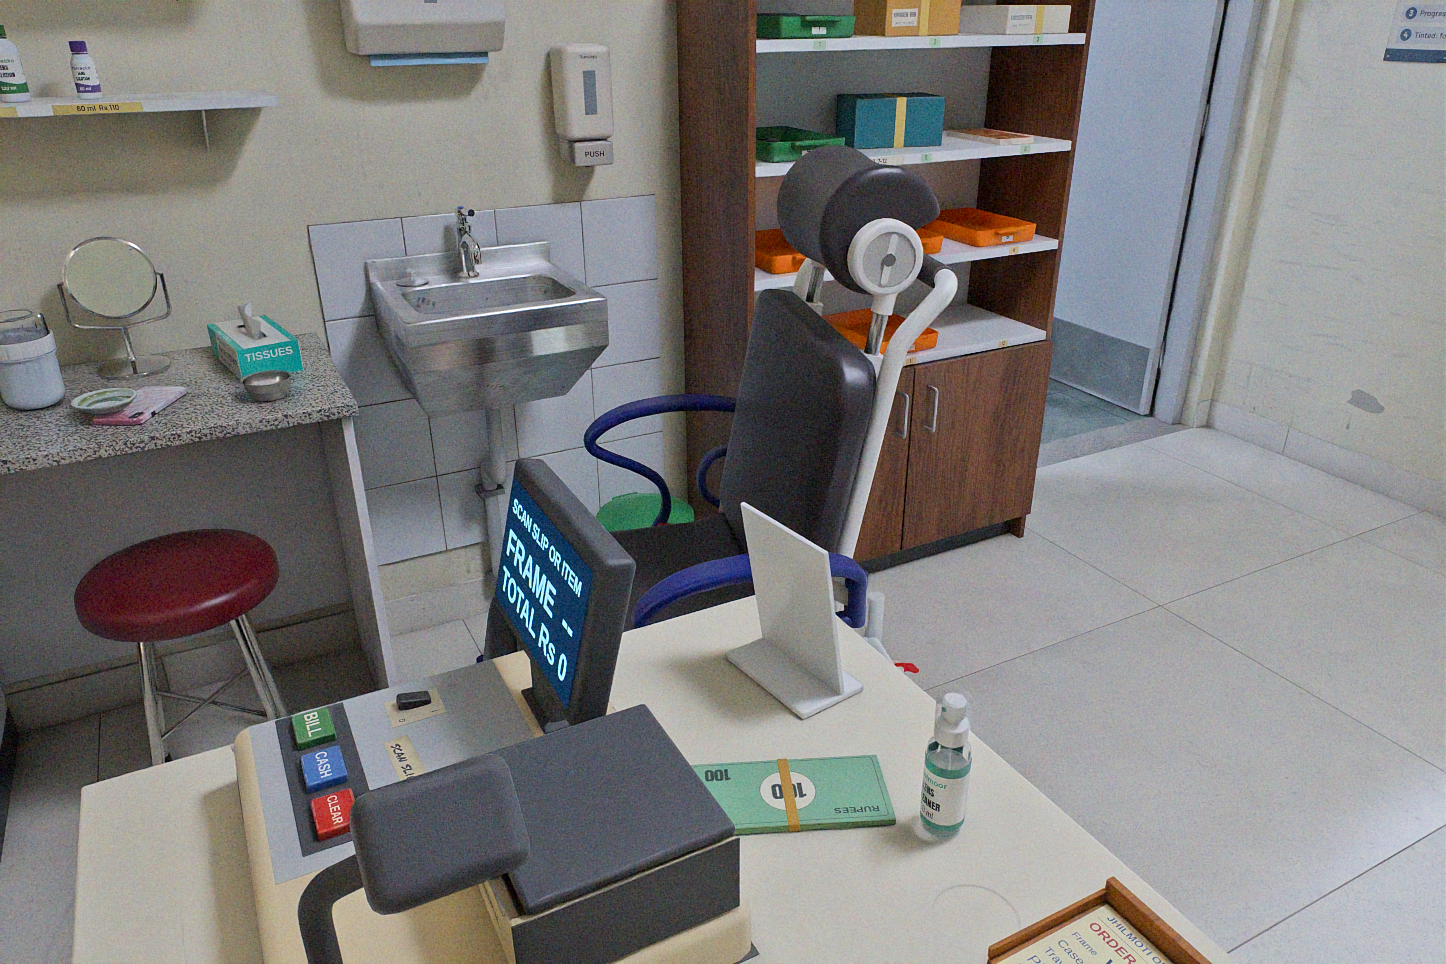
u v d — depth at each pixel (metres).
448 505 2.455
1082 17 2.396
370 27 1.893
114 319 1.985
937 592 2.699
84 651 2.176
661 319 2.545
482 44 2.017
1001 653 2.446
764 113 2.435
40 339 1.710
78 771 2.078
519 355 2.017
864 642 0.865
